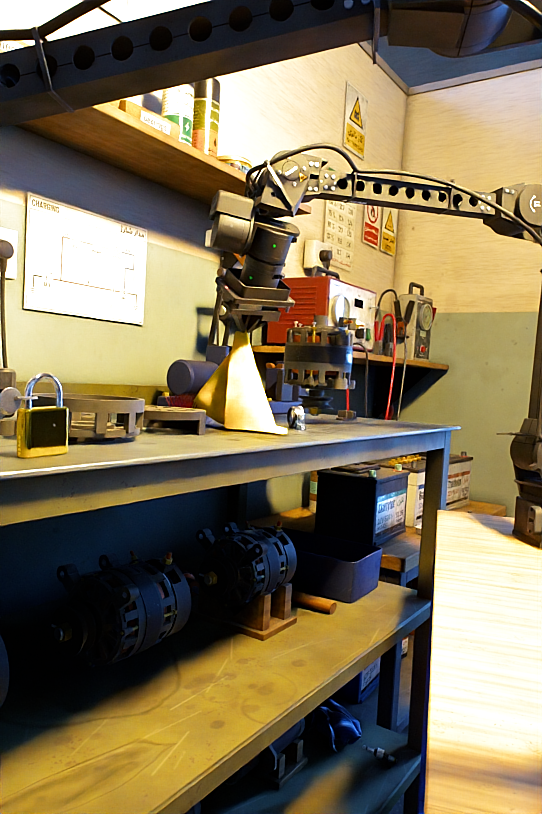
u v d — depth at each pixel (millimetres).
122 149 1223
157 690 931
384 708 1572
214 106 1380
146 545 1497
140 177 1400
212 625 1181
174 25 420
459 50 435
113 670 985
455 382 2424
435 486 1389
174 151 1216
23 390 1177
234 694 932
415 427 1295
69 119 1093
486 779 411
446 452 1392
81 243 1274
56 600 1262
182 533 1600
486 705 505
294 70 1862
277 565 1182
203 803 1205
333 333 1160
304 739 1434
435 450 1388
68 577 928
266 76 1753
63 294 1247
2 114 455
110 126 1112
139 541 1477
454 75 4486
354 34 425
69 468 537
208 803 1205
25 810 671
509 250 2315
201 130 1372
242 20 441
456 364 2422
